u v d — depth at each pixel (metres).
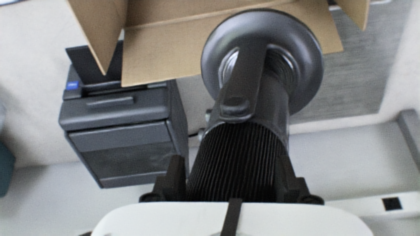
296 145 1.025
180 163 0.222
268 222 0.146
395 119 1.002
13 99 0.870
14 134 0.963
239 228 0.142
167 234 0.140
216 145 0.257
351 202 0.875
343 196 0.926
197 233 0.140
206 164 0.244
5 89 0.846
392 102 0.950
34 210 1.011
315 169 0.977
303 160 0.996
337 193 0.932
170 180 0.202
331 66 0.782
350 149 0.997
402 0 0.673
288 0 0.553
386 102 0.949
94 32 0.494
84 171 1.062
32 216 1.001
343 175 0.958
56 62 0.796
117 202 0.994
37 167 1.090
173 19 0.567
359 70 0.795
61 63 0.799
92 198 1.010
